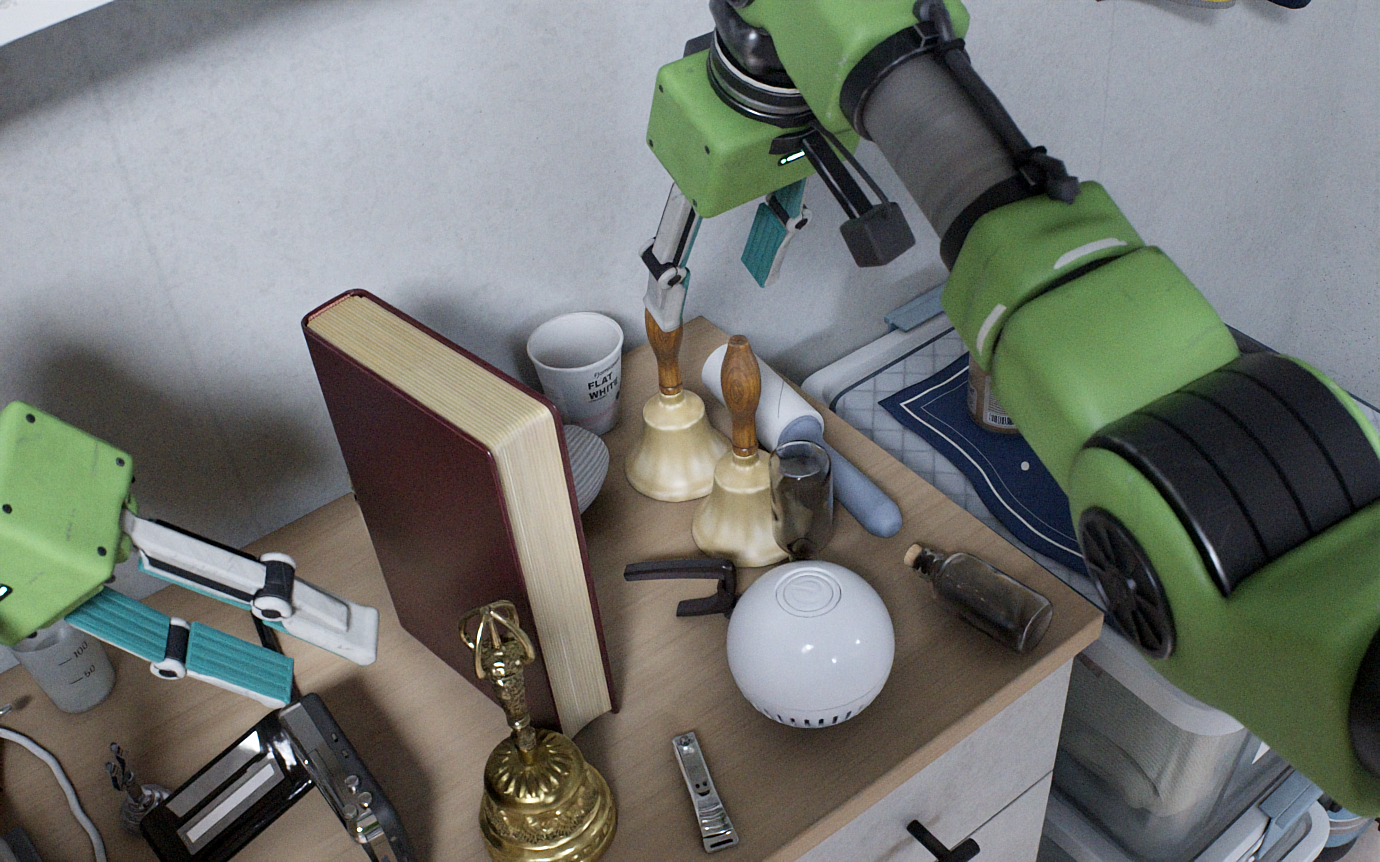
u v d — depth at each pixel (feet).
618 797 2.558
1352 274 5.918
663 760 2.618
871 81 1.711
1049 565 3.200
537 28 3.012
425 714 2.743
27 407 1.637
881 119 1.721
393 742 2.691
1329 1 5.106
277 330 2.984
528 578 2.331
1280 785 3.578
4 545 1.565
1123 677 3.020
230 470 3.085
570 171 3.273
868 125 1.756
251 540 3.220
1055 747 3.119
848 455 3.254
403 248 3.087
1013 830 3.232
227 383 2.968
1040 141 4.364
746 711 2.696
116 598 1.927
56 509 1.612
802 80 1.833
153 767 2.667
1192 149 4.977
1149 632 1.379
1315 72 5.302
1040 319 1.485
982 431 3.579
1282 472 1.275
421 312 3.208
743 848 2.452
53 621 1.764
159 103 2.552
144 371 2.820
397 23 2.792
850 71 1.734
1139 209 4.945
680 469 3.163
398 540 2.638
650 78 3.279
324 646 1.935
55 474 1.631
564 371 3.190
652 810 2.530
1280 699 1.189
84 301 2.653
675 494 3.167
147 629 1.958
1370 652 1.073
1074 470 1.443
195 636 2.005
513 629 2.125
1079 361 1.450
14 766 2.678
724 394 2.829
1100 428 1.431
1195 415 1.341
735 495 2.946
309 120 2.779
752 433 2.902
